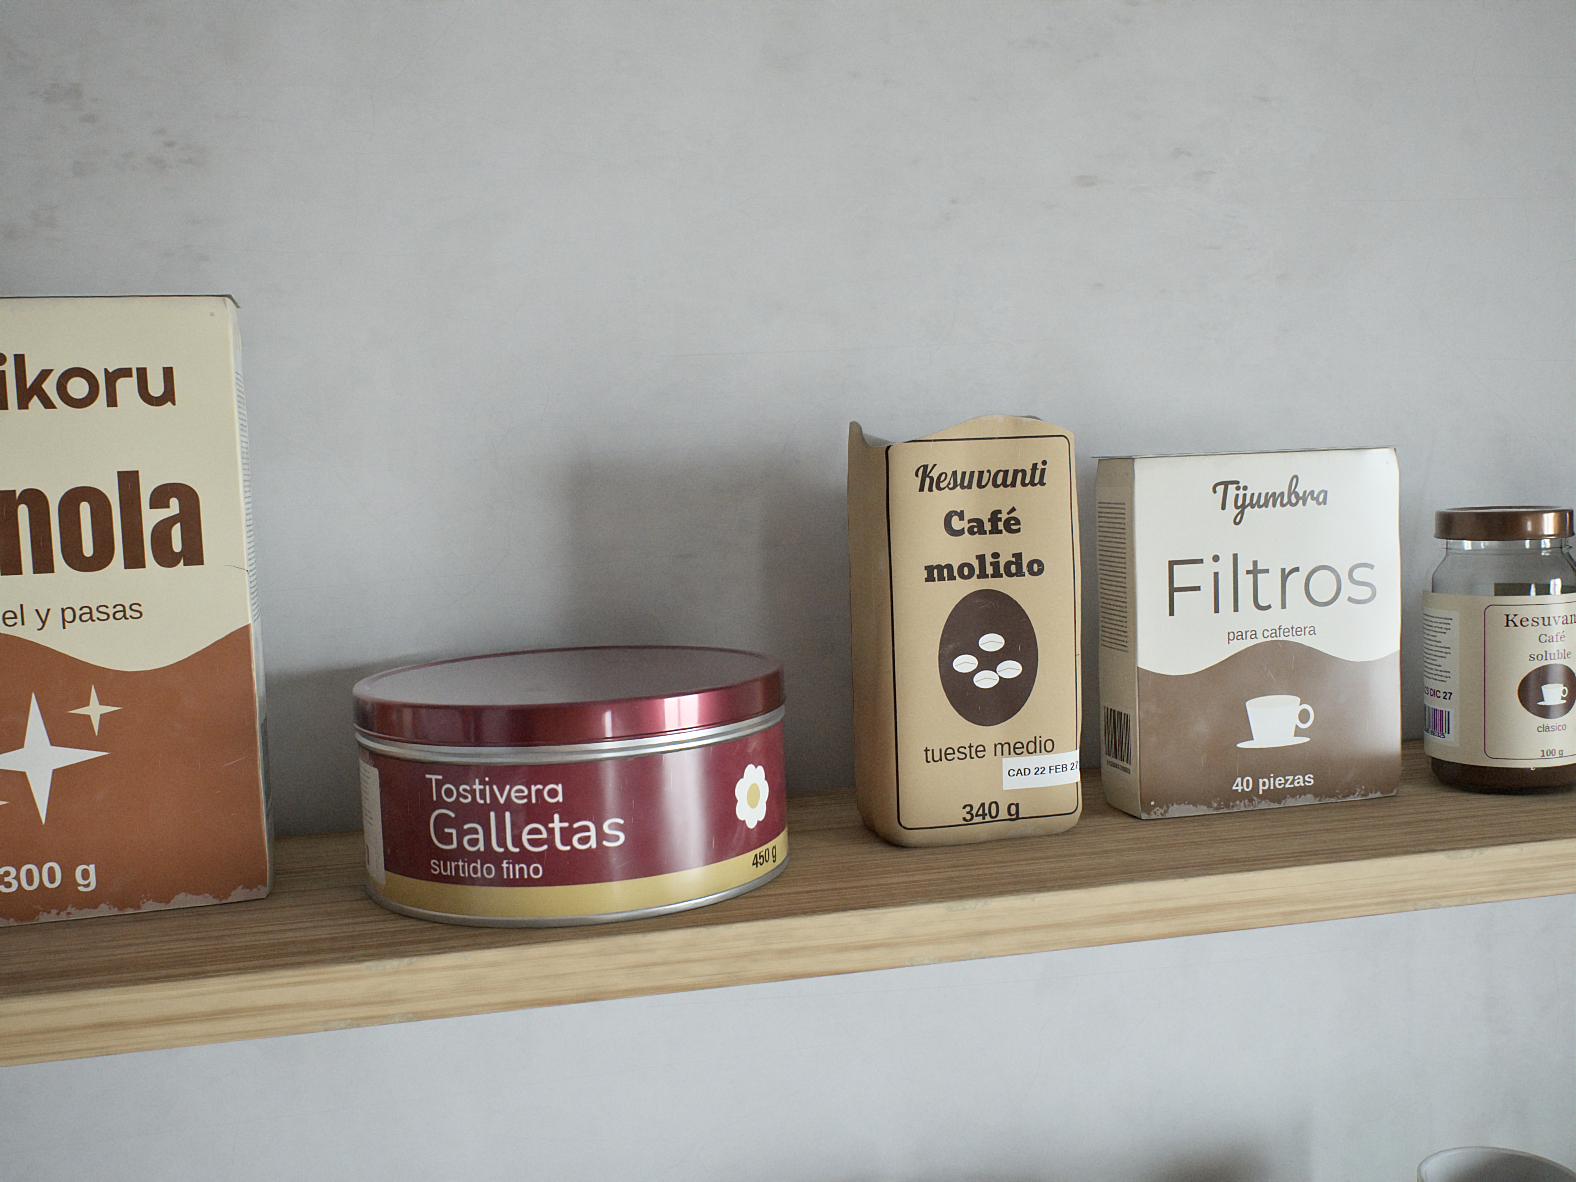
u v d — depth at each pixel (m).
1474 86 0.873
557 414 0.779
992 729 0.691
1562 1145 0.938
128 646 0.626
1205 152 0.842
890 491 0.674
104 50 0.722
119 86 0.725
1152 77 0.832
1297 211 0.856
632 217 0.779
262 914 0.627
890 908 0.604
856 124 0.800
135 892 0.634
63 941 0.600
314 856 0.719
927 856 0.677
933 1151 0.852
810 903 0.613
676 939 0.586
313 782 0.767
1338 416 0.870
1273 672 0.733
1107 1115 0.872
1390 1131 0.912
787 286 0.799
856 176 0.802
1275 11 0.844
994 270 0.821
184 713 0.634
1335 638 0.739
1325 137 0.856
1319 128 0.855
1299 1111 0.898
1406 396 0.878
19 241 0.721
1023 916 0.615
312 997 0.559
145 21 0.725
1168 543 0.717
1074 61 0.822
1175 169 0.839
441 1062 0.791
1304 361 0.863
